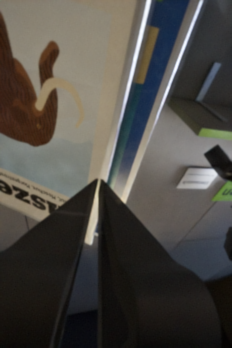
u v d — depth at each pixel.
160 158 0.848
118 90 0.297
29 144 0.440
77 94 0.324
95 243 1.313
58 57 0.297
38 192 0.550
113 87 0.296
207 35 0.540
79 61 0.290
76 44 0.277
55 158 0.439
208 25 0.524
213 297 3.249
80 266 1.555
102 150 0.379
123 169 0.446
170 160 0.869
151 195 1.034
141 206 1.092
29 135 0.422
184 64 0.582
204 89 0.643
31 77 0.334
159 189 1.010
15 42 0.307
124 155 0.420
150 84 0.315
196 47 0.555
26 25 0.286
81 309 2.657
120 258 0.055
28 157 0.469
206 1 0.489
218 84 0.650
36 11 0.270
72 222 0.065
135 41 0.251
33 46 0.300
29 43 0.300
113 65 0.277
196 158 0.893
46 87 0.336
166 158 0.855
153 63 0.296
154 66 0.298
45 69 0.316
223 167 0.254
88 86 0.309
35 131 0.408
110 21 0.248
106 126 0.343
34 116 0.384
